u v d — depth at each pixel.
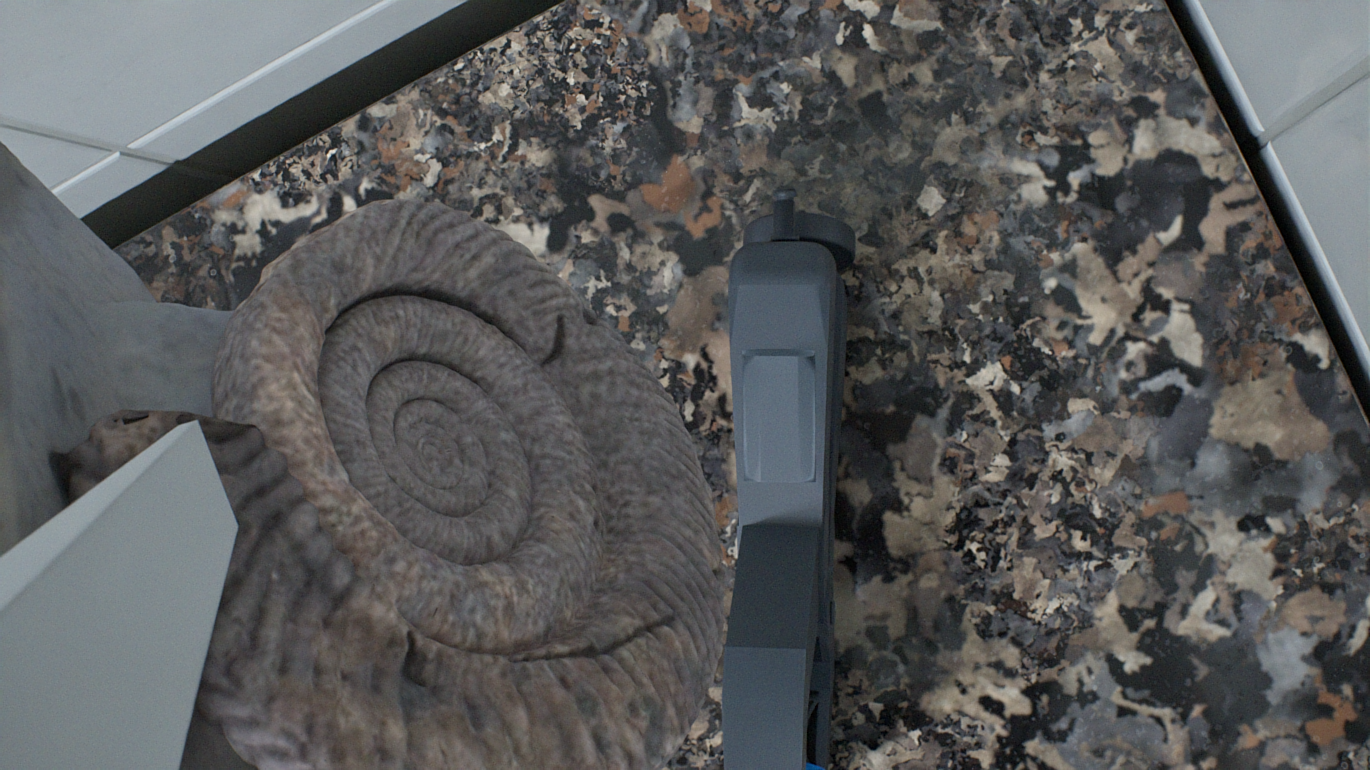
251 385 0.161
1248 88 0.400
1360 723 0.407
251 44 0.432
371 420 0.173
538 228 0.442
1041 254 0.419
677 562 0.187
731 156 0.433
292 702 0.146
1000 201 0.421
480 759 0.157
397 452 0.174
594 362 0.196
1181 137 0.412
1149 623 0.416
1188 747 0.414
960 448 0.424
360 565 0.157
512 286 0.192
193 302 0.460
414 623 0.160
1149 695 0.416
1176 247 0.413
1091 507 0.418
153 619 0.115
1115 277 0.416
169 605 0.120
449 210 0.191
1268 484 0.410
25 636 0.090
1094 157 0.416
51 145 0.432
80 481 0.144
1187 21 0.430
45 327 0.157
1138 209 0.415
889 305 0.426
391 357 0.179
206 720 0.145
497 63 0.443
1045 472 0.420
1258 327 0.410
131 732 0.103
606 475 0.193
